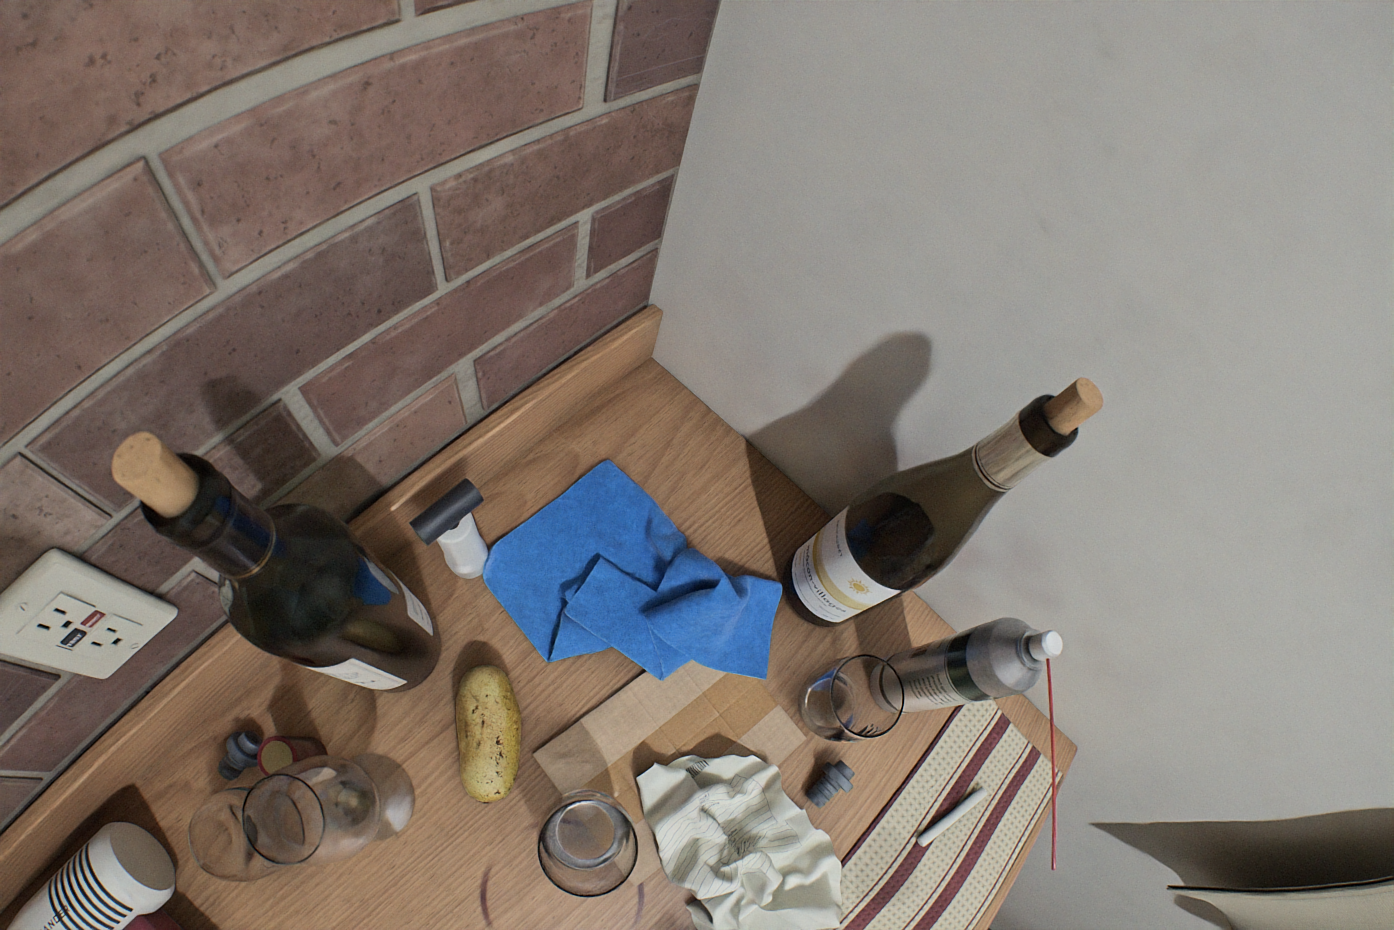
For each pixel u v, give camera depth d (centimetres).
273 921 29.2
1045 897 77.9
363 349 28.5
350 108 18.0
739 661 45.5
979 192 27.0
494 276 32.9
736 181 37.6
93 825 27.7
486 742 35.7
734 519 52.1
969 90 23.8
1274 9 12.4
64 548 18.4
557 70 24.4
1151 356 25.3
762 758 42.5
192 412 21.2
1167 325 23.7
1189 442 26.1
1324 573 22.8
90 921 20.8
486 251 30.6
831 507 54.0
